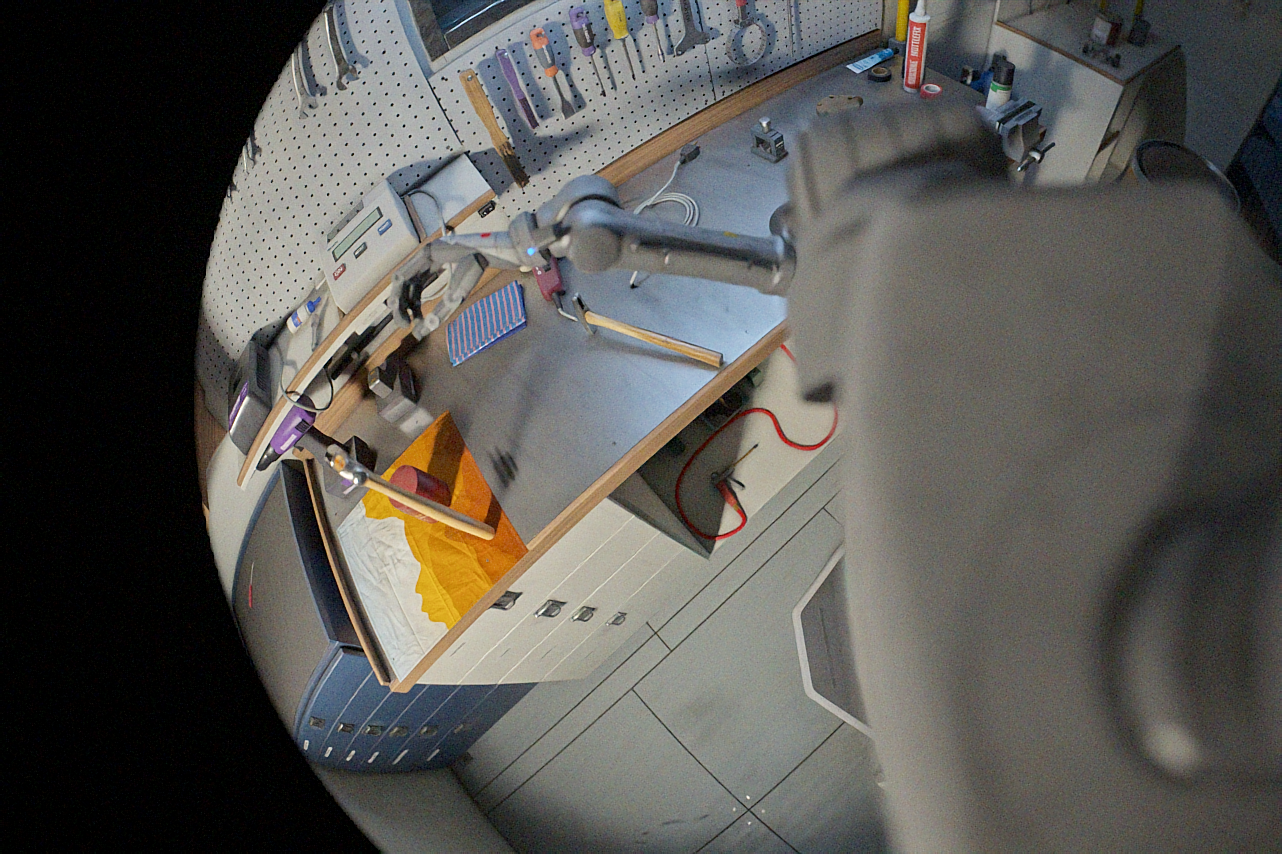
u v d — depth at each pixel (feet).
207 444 1.104
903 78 4.102
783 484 5.182
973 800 0.272
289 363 1.712
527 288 3.016
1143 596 0.300
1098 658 0.309
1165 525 0.350
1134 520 0.358
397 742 2.590
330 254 1.732
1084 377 0.412
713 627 4.821
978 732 0.293
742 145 3.625
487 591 2.169
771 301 2.961
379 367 2.397
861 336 0.435
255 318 1.545
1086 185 0.525
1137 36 5.539
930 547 0.350
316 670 1.630
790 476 5.221
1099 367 0.416
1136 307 0.447
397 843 1.763
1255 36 4.786
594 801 3.896
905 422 0.392
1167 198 0.522
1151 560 0.326
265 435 1.514
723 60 3.310
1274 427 0.393
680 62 3.064
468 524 2.079
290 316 1.858
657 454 5.290
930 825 0.268
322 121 1.385
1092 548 0.349
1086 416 0.396
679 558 4.116
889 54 4.183
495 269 3.043
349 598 2.006
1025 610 0.330
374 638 1.960
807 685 3.876
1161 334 0.434
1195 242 0.492
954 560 0.346
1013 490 0.369
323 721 1.628
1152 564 0.317
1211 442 0.386
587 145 2.993
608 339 2.837
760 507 5.070
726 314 2.917
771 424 5.470
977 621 0.327
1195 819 0.249
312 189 1.577
